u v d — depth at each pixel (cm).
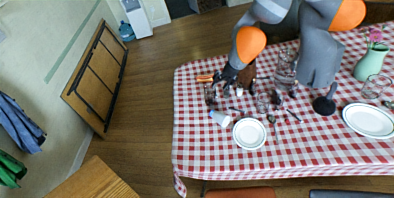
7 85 137.8
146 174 131.0
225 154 51.5
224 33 169.4
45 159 152.5
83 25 228.4
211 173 52.7
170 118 154.9
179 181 65.3
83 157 188.1
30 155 142.3
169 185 110.4
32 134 126.7
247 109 54.8
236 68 51.3
